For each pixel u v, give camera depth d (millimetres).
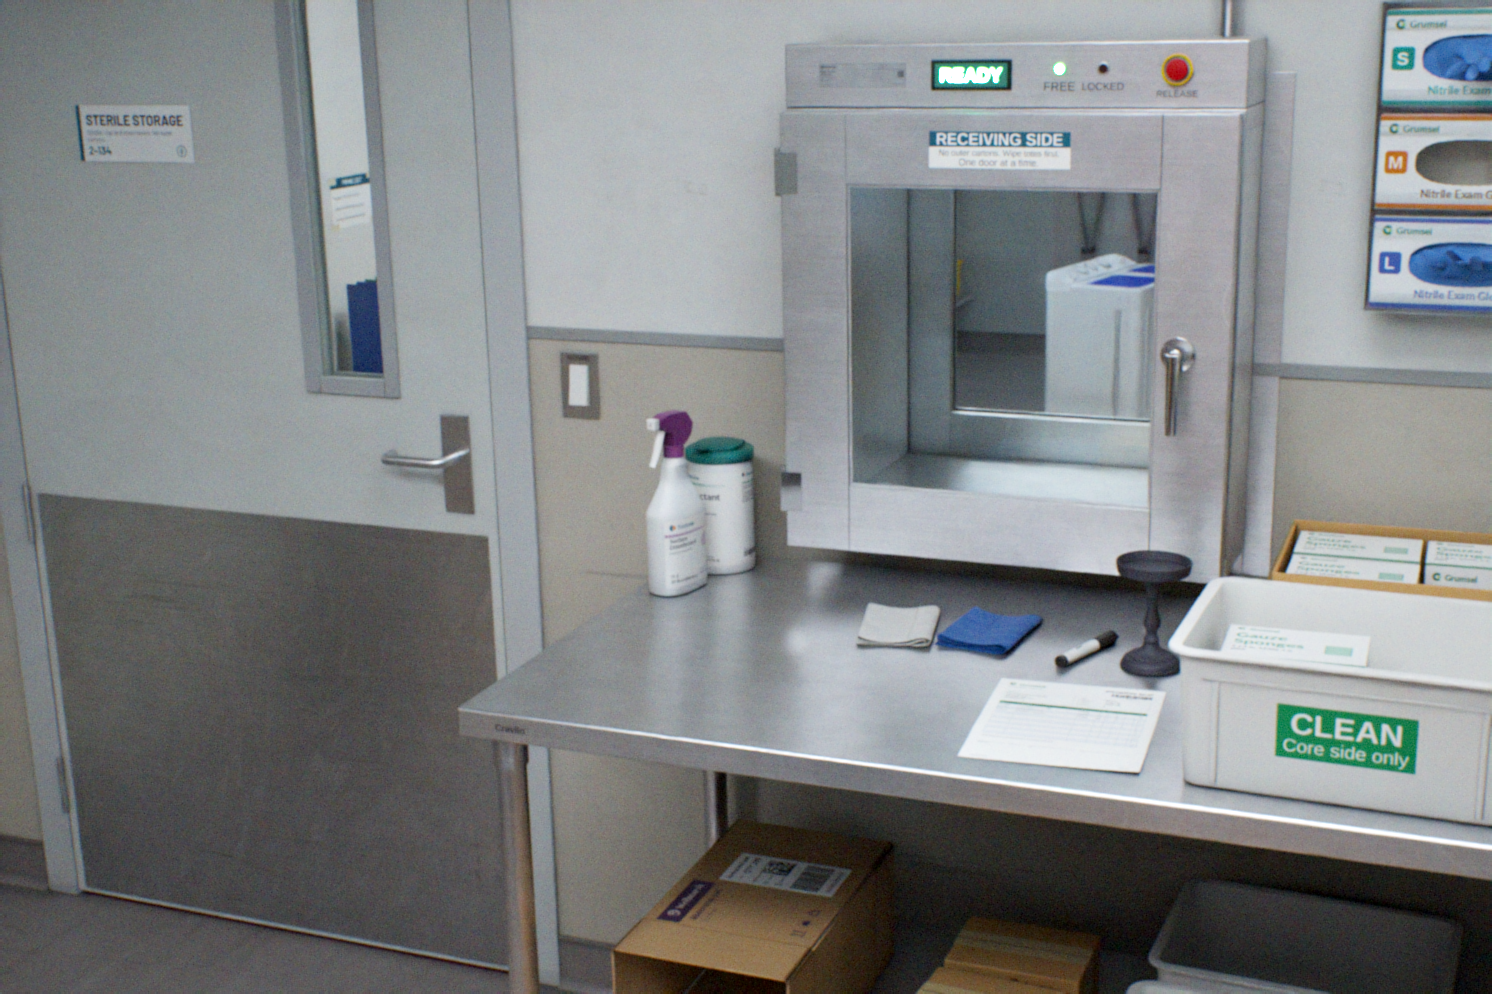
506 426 3298
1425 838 2074
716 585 3000
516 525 3341
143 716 3782
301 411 3457
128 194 3480
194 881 3842
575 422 3258
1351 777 2136
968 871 3192
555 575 3350
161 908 3906
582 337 3209
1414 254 2619
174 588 3670
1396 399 2742
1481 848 2052
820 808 3268
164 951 3730
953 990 2728
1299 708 2135
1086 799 2210
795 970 2643
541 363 3254
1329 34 2654
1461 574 2563
